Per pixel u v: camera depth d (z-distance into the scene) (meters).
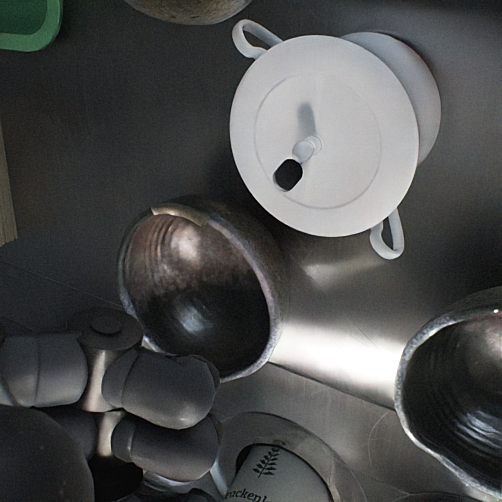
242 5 0.351
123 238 0.397
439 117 0.324
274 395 0.485
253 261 0.348
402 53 0.312
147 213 0.379
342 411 0.455
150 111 0.433
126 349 0.091
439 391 0.358
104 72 0.440
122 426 0.099
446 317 0.297
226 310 0.440
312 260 0.414
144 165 0.457
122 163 0.468
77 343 0.089
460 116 0.327
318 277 0.417
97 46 0.434
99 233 0.514
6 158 0.537
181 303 0.444
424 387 0.353
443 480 0.433
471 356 0.356
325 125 0.287
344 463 0.474
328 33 0.345
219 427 0.103
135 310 0.424
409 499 0.454
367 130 0.278
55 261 0.561
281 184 0.333
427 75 0.316
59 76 0.464
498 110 0.316
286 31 0.357
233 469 0.548
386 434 0.442
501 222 0.338
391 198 0.285
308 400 0.468
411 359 0.329
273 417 0.494
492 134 0.322
